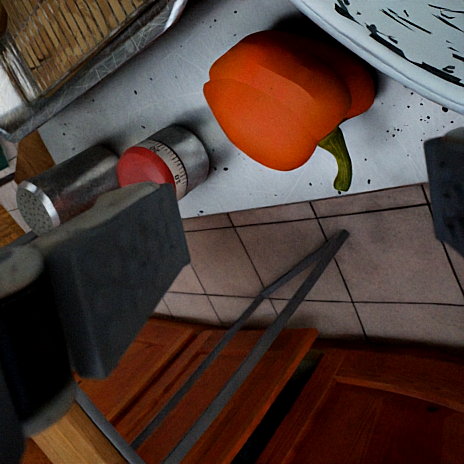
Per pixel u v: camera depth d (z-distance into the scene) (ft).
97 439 2.525
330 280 4.619
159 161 1.077
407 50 0.352
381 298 4.250
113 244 0.166
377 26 0.368
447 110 0.732
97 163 1.418
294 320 5.269
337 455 3.371
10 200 9.932
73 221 0.174
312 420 3.827
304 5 0.374
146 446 4.381
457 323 3.795
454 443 3.169
